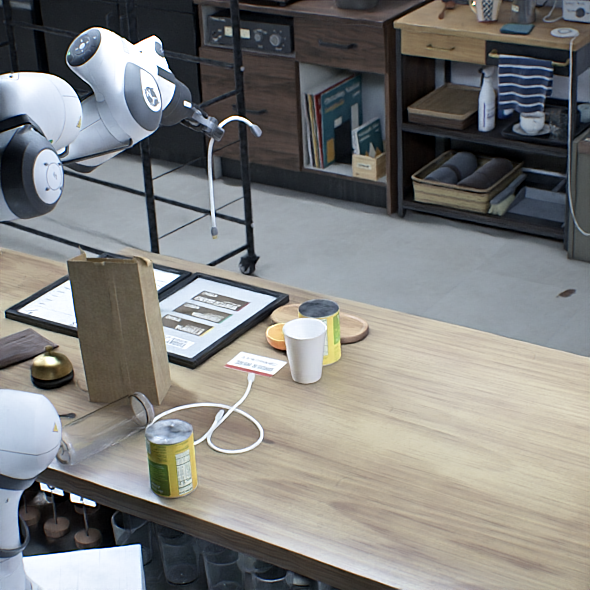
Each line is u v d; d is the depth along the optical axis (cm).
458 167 563.5
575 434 236.9
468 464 230.2
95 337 247.1
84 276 242.3
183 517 221.9
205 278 294.9
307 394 252.7
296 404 249.7
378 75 591.9
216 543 220.5
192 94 598.9
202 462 234.1
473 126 537.7
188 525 222.3
